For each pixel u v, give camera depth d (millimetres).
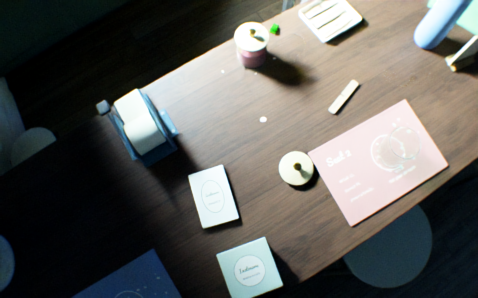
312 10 926
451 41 903
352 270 1028
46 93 1933
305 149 839
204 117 869
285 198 811
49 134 1471
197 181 815
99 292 767
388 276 1014
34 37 1780
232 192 819
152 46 1978
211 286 766
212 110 873
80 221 814
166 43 1979
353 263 1030
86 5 1799
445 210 1673
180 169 838
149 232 802
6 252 782
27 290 774
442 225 1655
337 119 855
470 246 1619
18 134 1767
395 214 790
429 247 1031
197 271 776
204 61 910
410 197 798
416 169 812
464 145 825
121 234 803
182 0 2055
